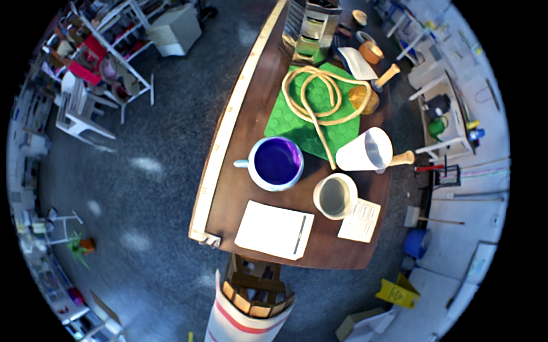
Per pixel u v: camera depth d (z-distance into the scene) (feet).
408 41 3.971
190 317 3.179
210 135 4.029
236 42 4.548
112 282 3.194
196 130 4.053
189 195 3.810
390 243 3.529
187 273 3.481
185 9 2.935
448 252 1.596
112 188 3.811
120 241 3.546
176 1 3.999
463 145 1.718
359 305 3.178
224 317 1.158
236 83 1.166
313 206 1.032
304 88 1.107
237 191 1.048
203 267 3.525
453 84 1.510
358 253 0.969
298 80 1.153
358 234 0.988
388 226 3.624
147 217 3.705
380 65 1.241
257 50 1.209
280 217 1.009
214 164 1.061
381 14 4.806
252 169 0.874
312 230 1.007
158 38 3.307
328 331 3.011
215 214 1.026
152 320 2.998
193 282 3.437
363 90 0.893
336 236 0.997
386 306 3.015
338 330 2.905
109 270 3.295
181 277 3.451
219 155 1.069
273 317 1.070
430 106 3.184
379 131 0.708
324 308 3.252
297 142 1.078
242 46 4.508
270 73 1.180
